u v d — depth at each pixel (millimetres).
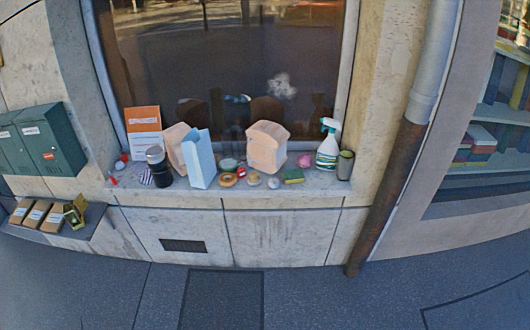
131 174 1188
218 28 1826
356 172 1121
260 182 1130
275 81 2575
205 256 1556
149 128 1214
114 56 1582
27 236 1668
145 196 1219
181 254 1551
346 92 1125
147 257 1605
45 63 749
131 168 1220
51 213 1111
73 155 955
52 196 1250
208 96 2199
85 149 1020
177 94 2177
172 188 1111
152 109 1179
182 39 1867
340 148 1311
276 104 2743
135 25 1822
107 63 1043
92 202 1231
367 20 834
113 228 1357
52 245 1646
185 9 1715
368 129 977
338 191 1107
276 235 1394
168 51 1924
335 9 2098
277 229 1358
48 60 744
